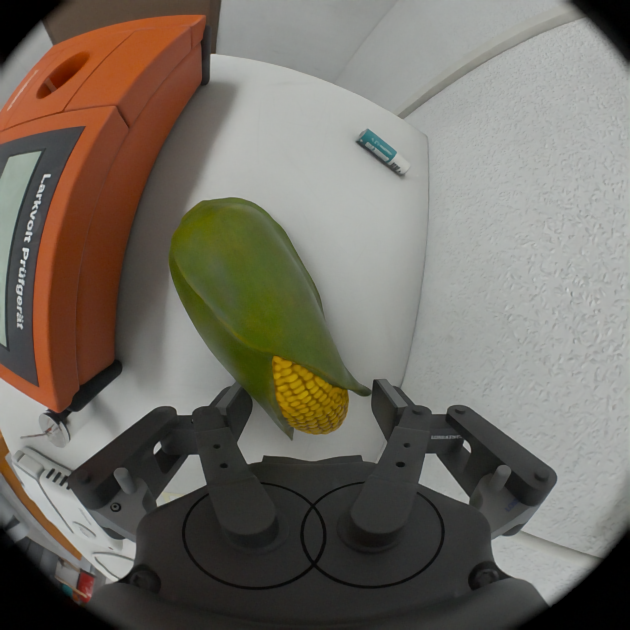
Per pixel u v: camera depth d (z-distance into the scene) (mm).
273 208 136
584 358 53
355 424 167
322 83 141
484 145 123
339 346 157
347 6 286
